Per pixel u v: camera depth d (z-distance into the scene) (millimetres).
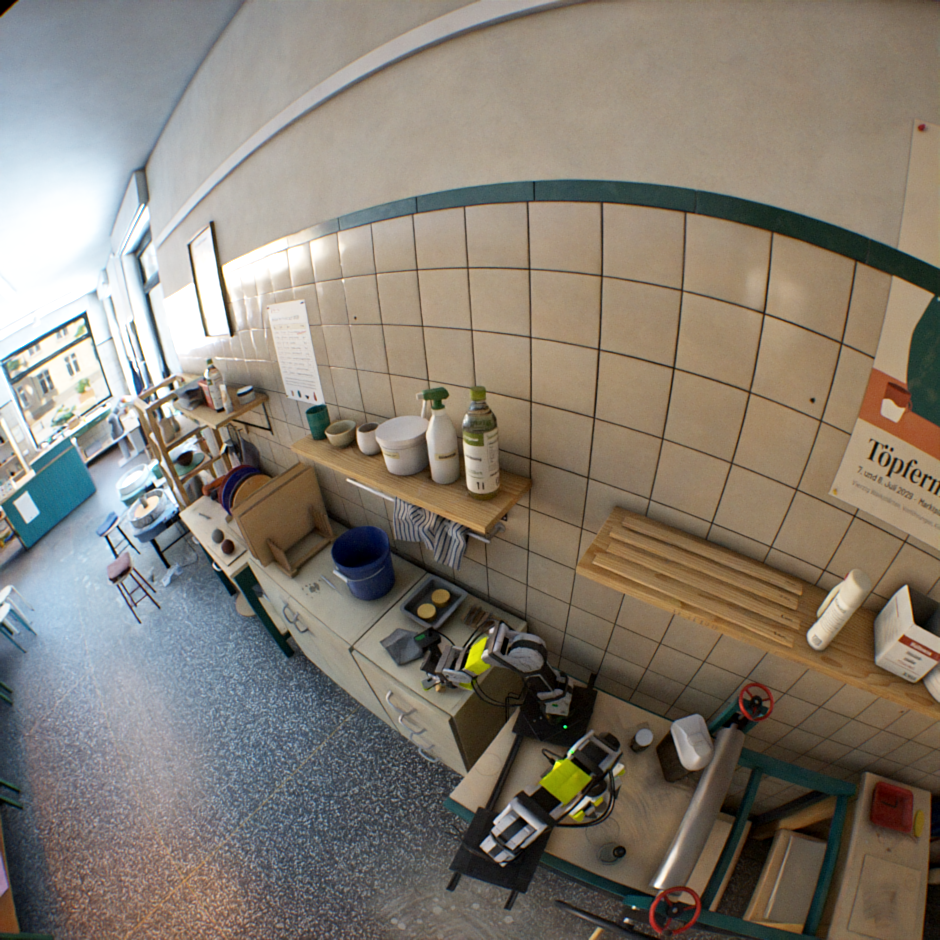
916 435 382
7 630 1956
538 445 949
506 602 1406
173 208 1244
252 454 2061
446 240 740
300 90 564
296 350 1290
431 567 1571
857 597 453
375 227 803
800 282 409
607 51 299
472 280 776
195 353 1975
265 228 996
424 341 956
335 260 938
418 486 1019
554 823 524
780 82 203
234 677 2116
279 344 1334
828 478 554
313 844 1376
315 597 1488
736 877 1074
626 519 858
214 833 1301
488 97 456
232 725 1853
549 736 1019
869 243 285
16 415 3381
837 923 377
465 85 450
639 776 919
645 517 875
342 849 1377
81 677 1875
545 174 537
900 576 507
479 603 1450
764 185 343
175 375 2272
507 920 1114
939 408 327
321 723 1932
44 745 1322
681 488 785
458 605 1392
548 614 1305
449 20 323
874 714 669
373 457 1144
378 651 1302
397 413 1172
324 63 482
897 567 507
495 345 851
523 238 653
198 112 734
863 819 587
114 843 1031
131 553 3053
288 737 1844
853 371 426
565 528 1049
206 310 1570
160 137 932
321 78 521
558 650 1395
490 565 1334
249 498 1509
